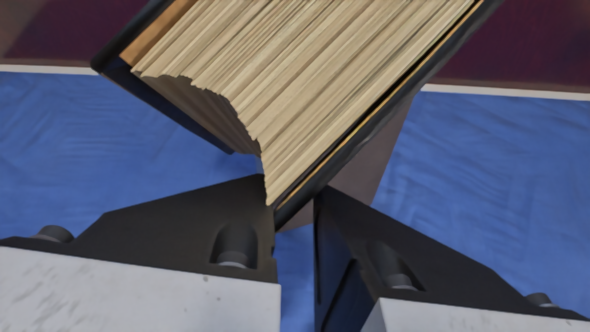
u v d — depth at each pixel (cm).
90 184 51.1
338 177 40.8
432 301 5.8
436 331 5.0
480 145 56.9
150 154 54.3
